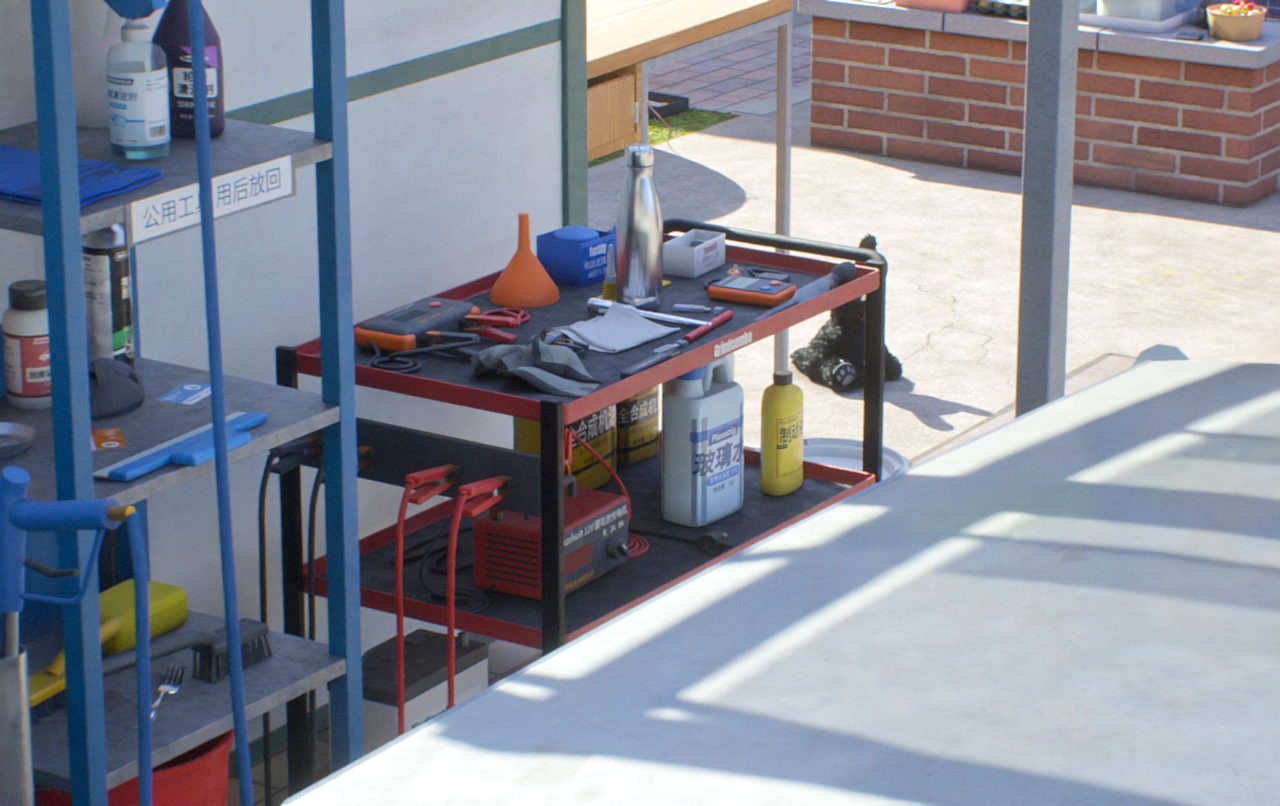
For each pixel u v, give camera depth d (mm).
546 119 6057
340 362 4791
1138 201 9595
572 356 5182
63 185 4287
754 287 5569
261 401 4827
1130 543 2674
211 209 4043
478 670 5508
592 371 5225
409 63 5713
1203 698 2354
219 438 4128
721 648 2517
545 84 6037
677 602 2635
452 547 4955
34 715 4693
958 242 9195
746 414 7814
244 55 5378
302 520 5684
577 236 5664
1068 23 5668
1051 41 5667
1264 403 3092
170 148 4664
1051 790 2219
